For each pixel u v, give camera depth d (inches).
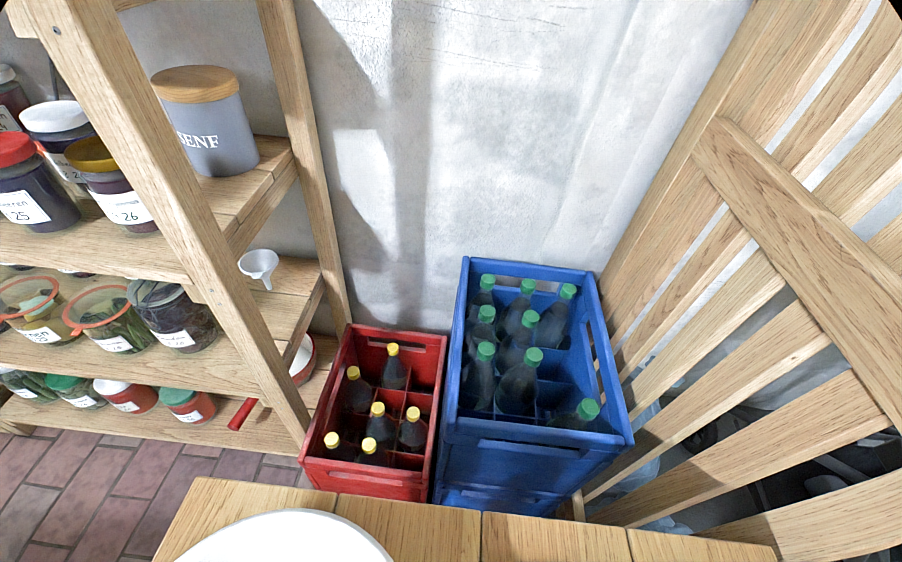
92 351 29.74
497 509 36.87
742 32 19.25
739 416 39.73
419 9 22.40
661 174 25.37
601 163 26.36
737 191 18.28
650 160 25.69
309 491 13.76
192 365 29.58
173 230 16.23
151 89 13.20
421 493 35.33
